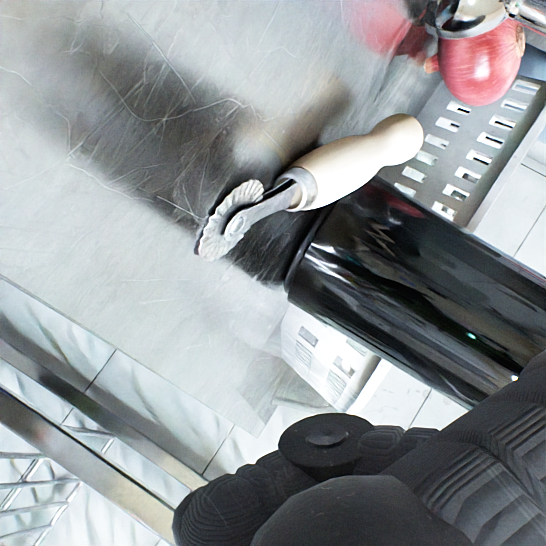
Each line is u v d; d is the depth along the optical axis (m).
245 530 0.088
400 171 0.638
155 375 1.232
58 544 1.169
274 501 0.091
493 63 0.473
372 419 1.201
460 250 0.457
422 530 0.050
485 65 0.473
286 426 1.202
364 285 0.455
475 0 0.401
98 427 1.213
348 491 0.054
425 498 0.054
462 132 0.643
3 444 1.211
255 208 0.294
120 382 1.231
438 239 0.459
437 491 0.054
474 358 0.445
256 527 0.089
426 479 0.055
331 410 0.968
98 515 1.177
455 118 0.649
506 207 1.289
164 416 1.213
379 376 0.569
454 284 0.446
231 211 0.282
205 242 0.279
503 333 0.439
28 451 1.207
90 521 1.176
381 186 0.479
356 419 0.103
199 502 0.092
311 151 0.347
